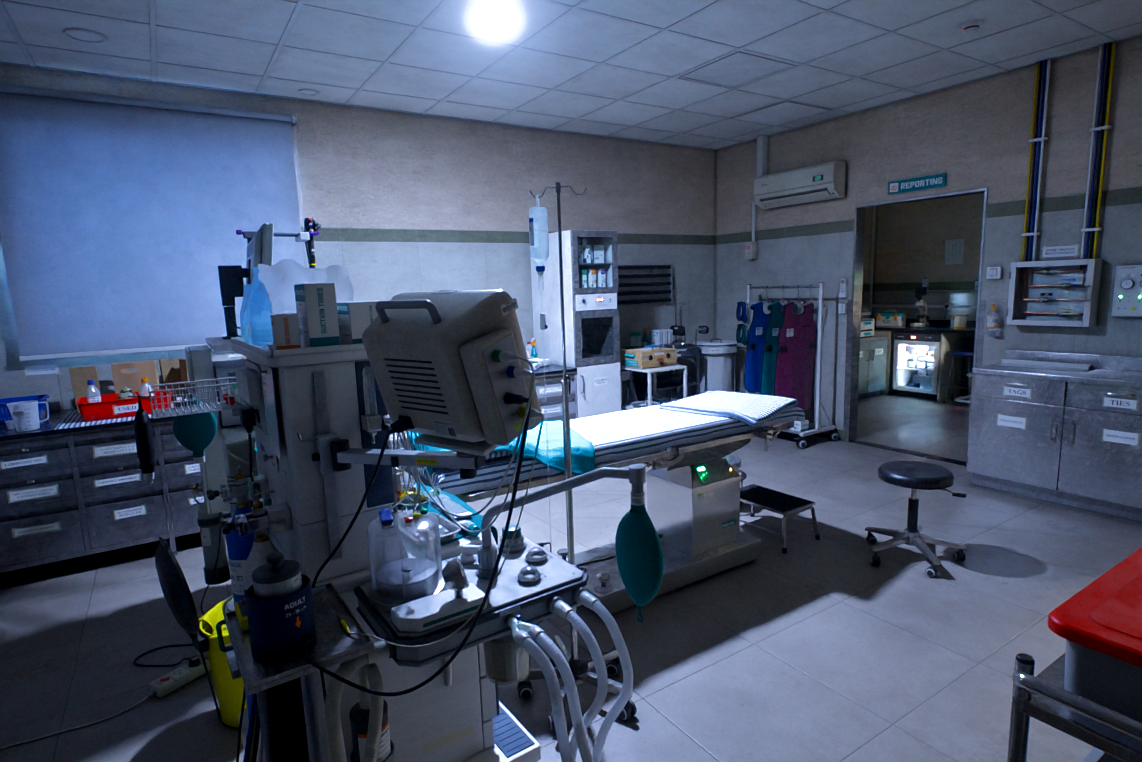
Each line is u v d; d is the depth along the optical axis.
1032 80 4.320
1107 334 4.127
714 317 7.028
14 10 3.011
